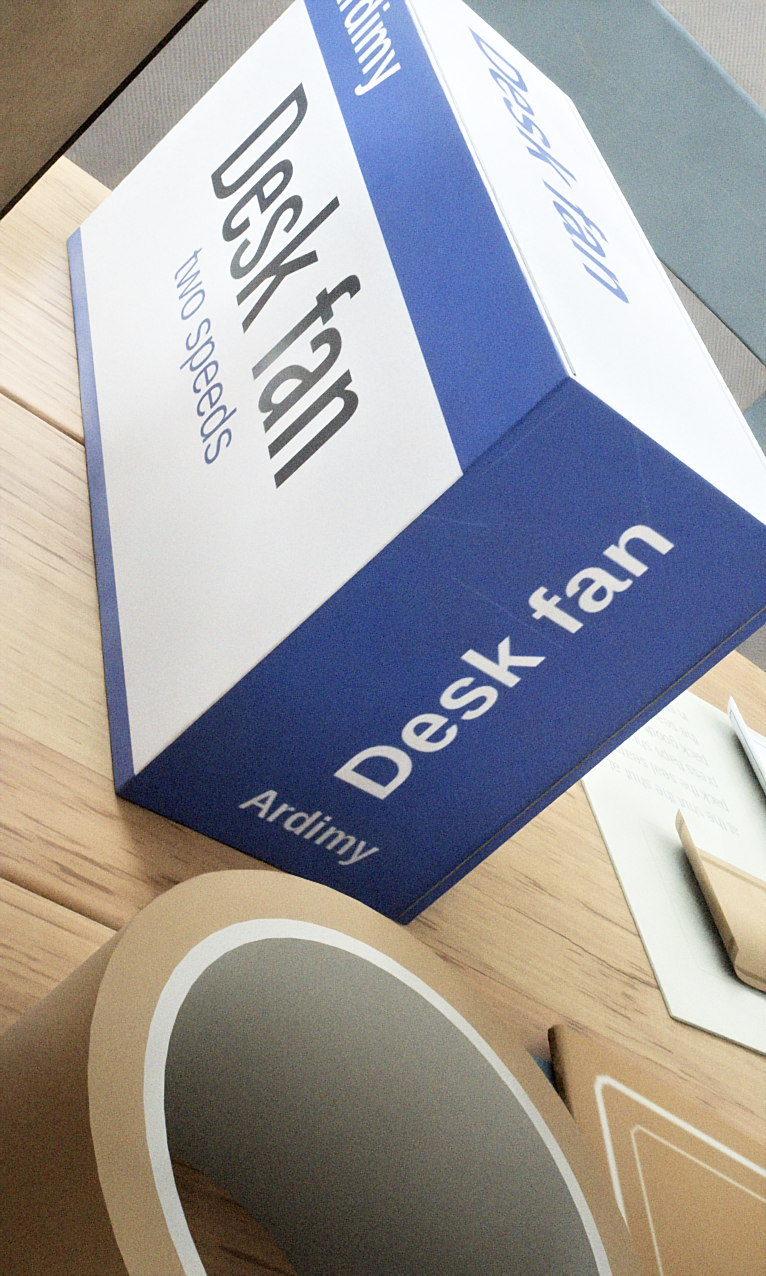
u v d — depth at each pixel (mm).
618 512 324
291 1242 285
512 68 456
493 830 365
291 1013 270
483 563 323
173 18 251
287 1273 283
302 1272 284
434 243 353
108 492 391
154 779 332
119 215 461
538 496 317
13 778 314
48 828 312
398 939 278
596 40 931
